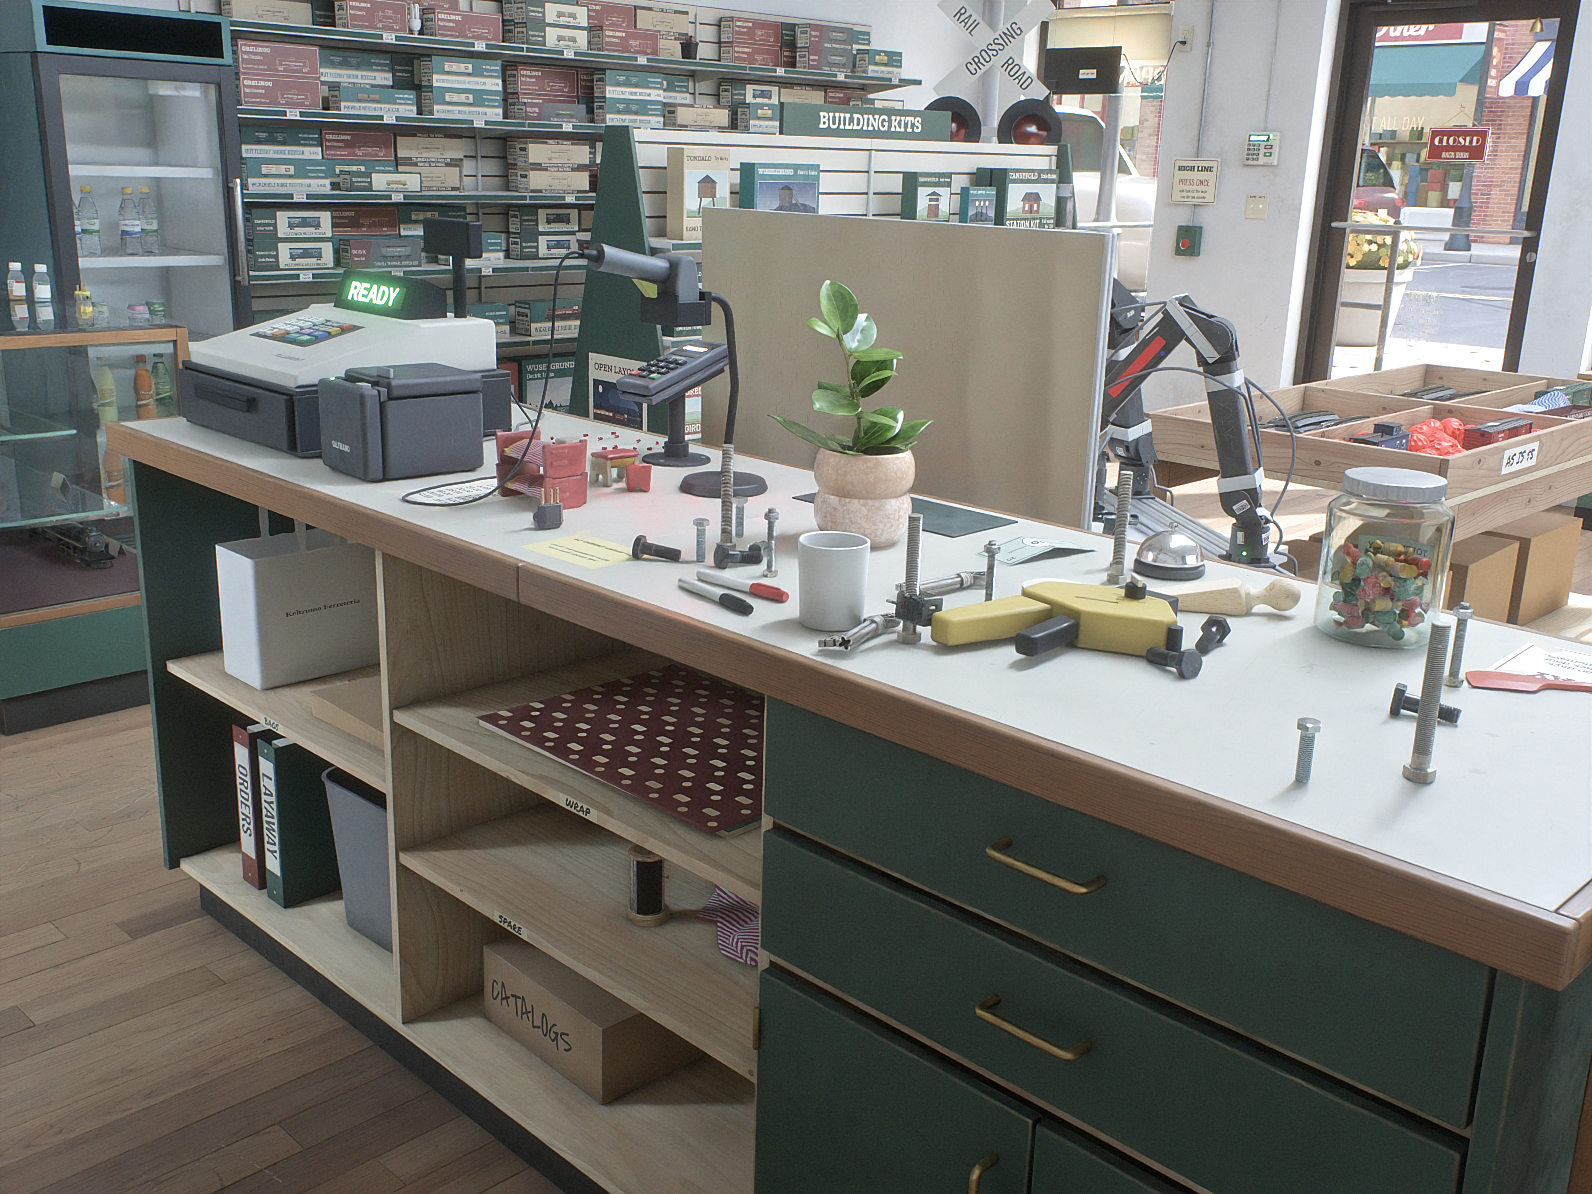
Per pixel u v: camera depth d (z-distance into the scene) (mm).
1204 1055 1267
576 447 2081
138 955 2720
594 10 6513
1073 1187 1394
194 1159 2189
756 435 2749
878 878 1517
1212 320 2436
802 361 2628
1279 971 1203
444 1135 2252
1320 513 6459
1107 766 1262
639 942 2004
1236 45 7447
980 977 1430
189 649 2750
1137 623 1535
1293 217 7391
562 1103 2136
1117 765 1264
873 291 2475
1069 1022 1363
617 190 4840
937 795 1428
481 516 2040
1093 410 2249
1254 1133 1247
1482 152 6926
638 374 2372
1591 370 6684
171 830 2800
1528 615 4323
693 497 2191
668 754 2026
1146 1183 1338
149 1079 2368
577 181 6423
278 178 5512
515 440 2144
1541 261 6652
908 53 8096
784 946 1622
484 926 2388
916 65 8159
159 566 2679
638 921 2043
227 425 2481
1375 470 1627
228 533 2755
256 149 5613
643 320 2115
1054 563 1893
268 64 5403
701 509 2119
